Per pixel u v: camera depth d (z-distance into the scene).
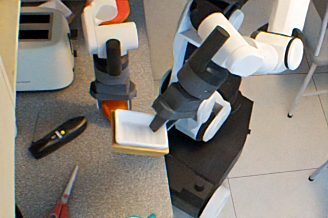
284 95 2.717
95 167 1.309
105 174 1.308
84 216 1.237
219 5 1.474
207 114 1.850
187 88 1.022
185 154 2.184
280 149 2.542
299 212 2.400
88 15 1.130
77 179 1.278
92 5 1.145
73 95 1.391
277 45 1.220
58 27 1.265
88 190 1.273
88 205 1.254
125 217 1.269
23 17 1.259
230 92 2.226
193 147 2.212
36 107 1.339
